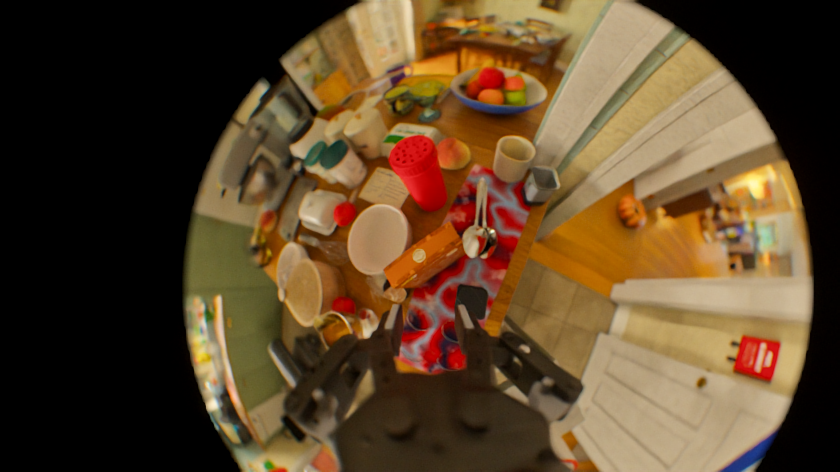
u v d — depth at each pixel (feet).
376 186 1.161
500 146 1.038
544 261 4.453
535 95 1.147
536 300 4.446
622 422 2.615
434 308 1.249
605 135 0.712
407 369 1.225
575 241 4.579
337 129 0.697
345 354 0.204
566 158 1.065
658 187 3.722
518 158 1.218
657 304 3.011
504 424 0.171
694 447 0.772
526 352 0.308
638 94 0.327
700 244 5.840
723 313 1.367
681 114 0.240
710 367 1.435
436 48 3.091
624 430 2.422
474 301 0.954
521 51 1.944
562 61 4.008
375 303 1.189
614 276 4.773
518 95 1.019
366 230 1.122
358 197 1.143
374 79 1.017
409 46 2.436
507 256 1.313
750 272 5.229
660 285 3.044
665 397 1.952
